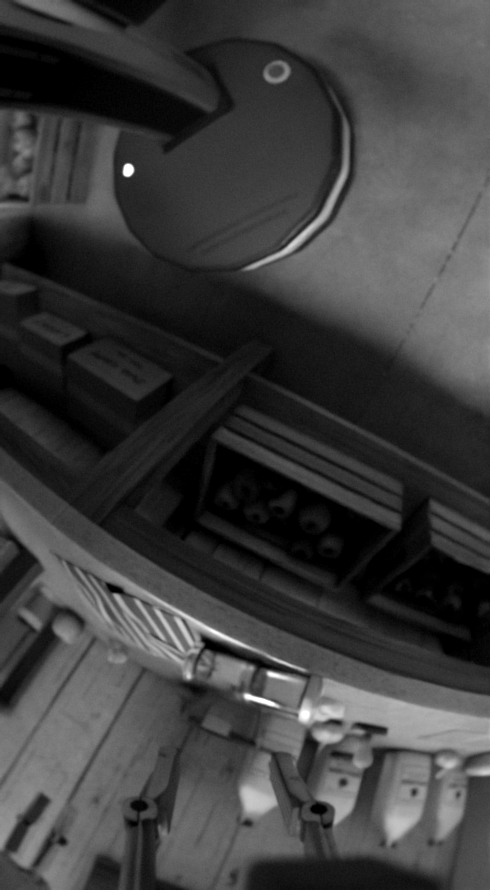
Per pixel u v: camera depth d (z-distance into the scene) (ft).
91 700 1.839
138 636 1.525
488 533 2.575
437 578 2.484
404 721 1.185
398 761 1.634
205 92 1.161
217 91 1.226
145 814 0.251
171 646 1.362
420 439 3.122
